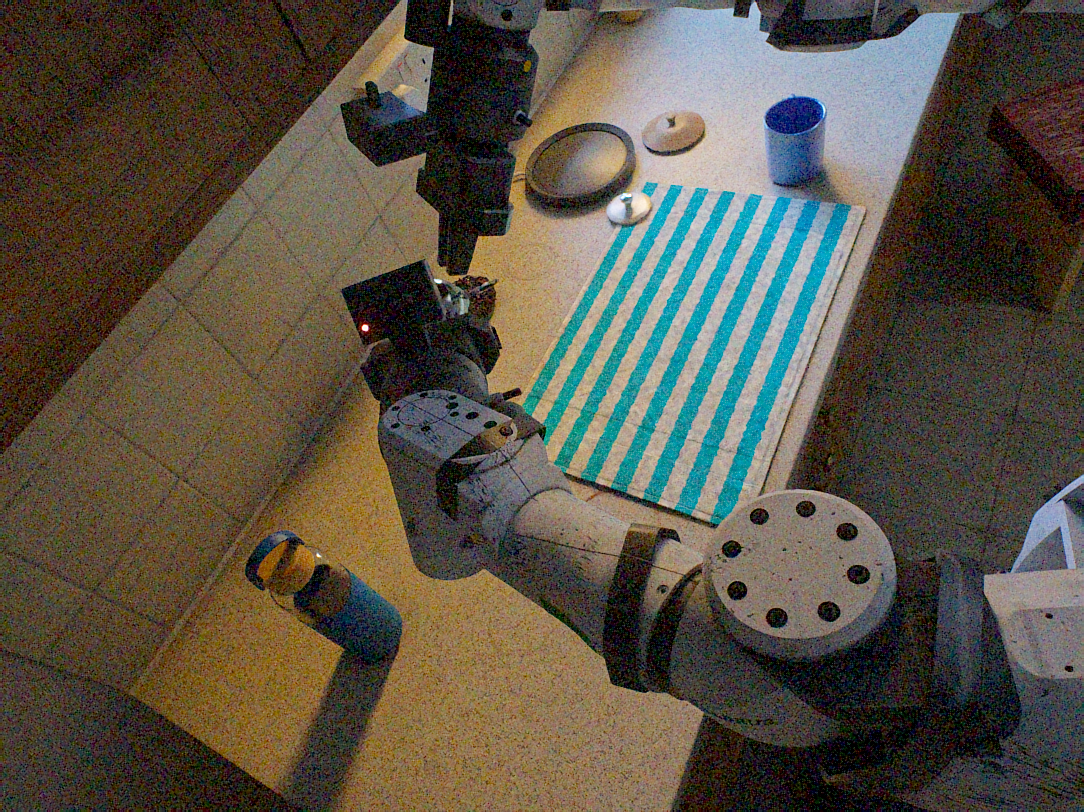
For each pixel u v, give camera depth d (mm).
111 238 461
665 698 757
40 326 438
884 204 1033
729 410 915
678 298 1035
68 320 451
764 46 1298
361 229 1078
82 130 434
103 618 873
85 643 862
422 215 1185
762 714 336
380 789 785
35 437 761
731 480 864
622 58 1396
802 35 602
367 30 624
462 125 634
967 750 286
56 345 470
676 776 717
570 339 1048
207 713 888
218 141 507
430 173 705
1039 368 1802
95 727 909
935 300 1983
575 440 952
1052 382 1775
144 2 453
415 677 842
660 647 360
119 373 820
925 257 2067
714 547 339
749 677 327
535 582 418
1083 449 1672
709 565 335
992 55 2425
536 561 416
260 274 947
